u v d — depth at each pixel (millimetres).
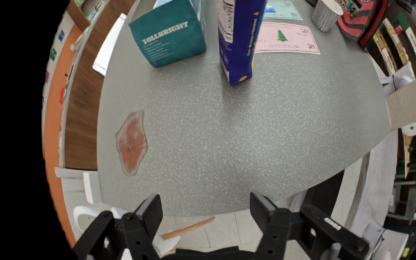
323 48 204
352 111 182
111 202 124
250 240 947
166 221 924
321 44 206
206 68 180
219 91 174
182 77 175
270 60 188
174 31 128
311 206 73
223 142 161
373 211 317
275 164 159
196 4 117
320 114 176
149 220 58
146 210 58
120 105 161
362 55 220
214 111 168
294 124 171
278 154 162
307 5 234
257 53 189
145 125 158
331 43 211
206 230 945
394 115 177
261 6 73
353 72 201
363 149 170
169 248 569
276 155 161
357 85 196
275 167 158
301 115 174
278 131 167
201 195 147
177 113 165
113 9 569
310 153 164
